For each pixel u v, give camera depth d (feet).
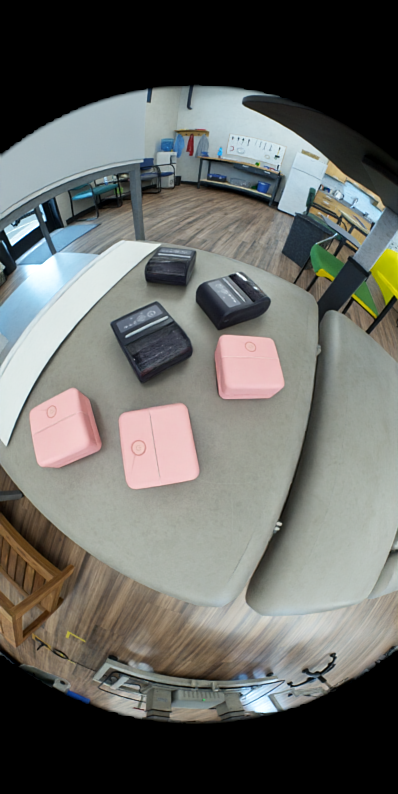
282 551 0.683
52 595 1.212
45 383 0.762
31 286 2.534
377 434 0.839
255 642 1.492
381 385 0.969
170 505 0.663
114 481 0.669
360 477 0.750
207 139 3.972
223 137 3.638
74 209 4.714
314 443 0.884
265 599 0.565
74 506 0.620
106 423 0.737
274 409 0.828
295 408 0.844
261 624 1.685
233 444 0.759
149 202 5.963
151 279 0.945
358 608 1.521
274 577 0.618
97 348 0.841
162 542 0.615
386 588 0.447
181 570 0.583
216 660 1.281
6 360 0.772
